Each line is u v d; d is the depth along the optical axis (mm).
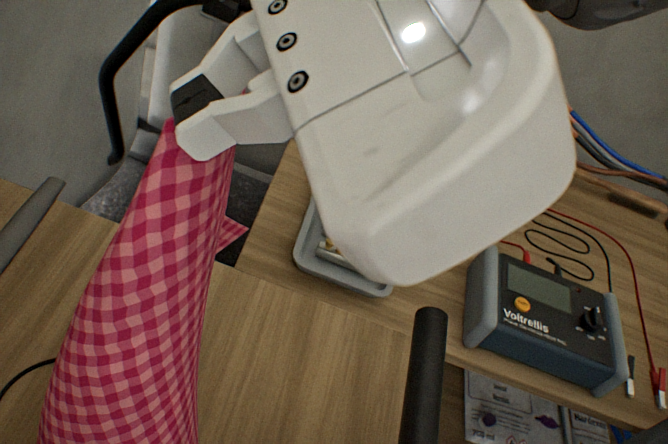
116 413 319
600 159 1074
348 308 869
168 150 238
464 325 908
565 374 900
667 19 1342
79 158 1459
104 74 1231
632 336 1040
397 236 152
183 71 1701
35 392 502
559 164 162
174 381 336
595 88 1490
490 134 141
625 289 1117
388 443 582
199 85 225
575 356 869
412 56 175
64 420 329
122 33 1410
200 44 1626
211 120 215
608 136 1577
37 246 588
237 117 210
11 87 1039
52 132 1267
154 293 280
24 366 512
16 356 515
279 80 193
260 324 617
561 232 1158
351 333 649
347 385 607
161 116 1840
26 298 551
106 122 1420
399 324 882
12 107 1069
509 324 857
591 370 880
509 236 1100
